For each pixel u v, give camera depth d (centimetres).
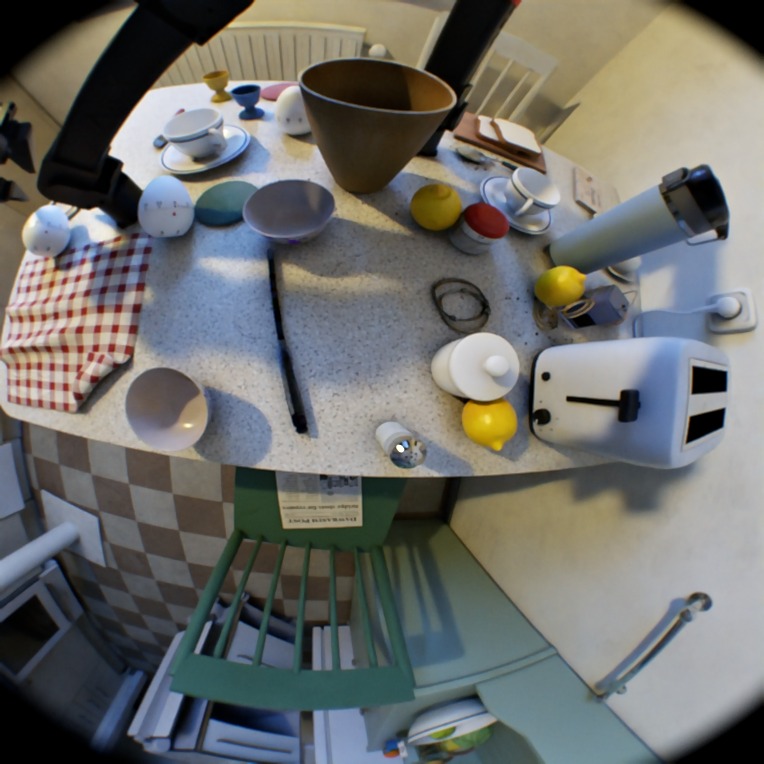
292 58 32.8
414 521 107.3
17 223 37.3
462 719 18.7
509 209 31.3
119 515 77.4
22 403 17.1
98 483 75.3
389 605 39.1
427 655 35.3
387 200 28.2
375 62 11.9
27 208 38.3
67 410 19.4
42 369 18.2
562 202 35.2
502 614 48.7
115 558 74.2
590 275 36.2
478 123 28.9
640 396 17.5
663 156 25.8
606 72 24.9
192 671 14.3
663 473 32.0
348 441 28.0
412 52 35.0
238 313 25.0
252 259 25.0
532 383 31.7
